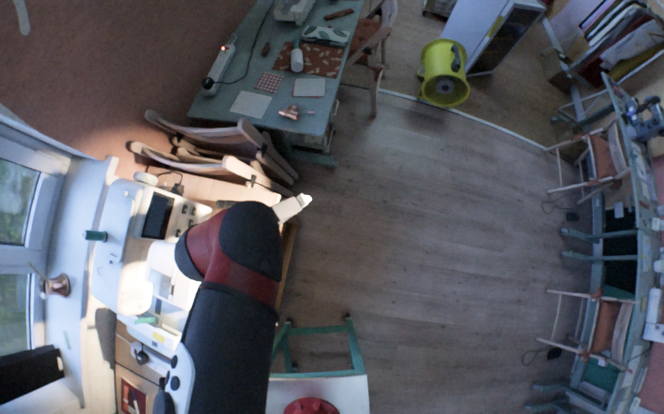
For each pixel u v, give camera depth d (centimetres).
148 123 66.1
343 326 112.5
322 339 129.7
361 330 130.9
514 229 142.9
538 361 122.1
